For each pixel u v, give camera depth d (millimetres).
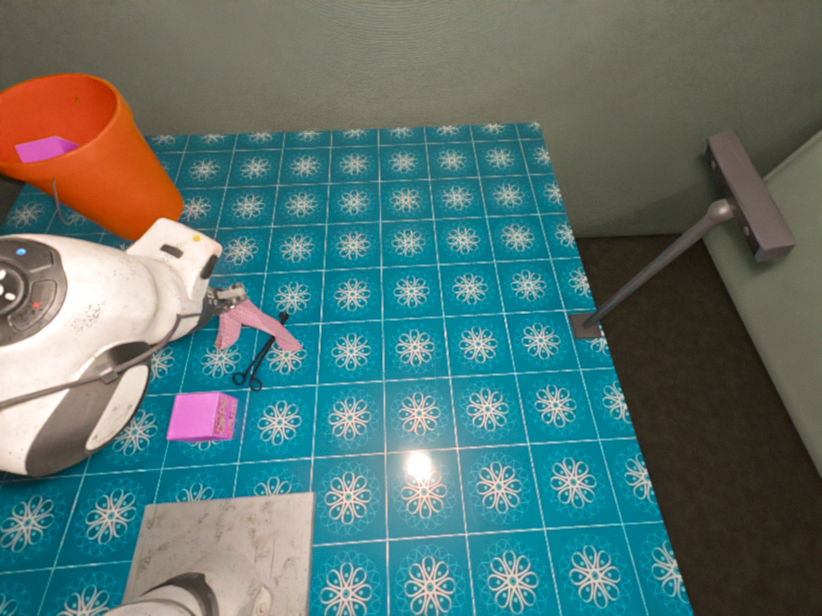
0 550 621
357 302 825
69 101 776
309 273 859
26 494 657
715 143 439
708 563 1243
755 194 398
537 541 626
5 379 226
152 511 629
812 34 1008
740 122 1253
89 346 254
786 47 1035
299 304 823
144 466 676
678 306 1665
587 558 616
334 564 611
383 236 907
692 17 950
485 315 812
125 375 282
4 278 217
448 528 634
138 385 304
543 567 610
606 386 743
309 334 791
